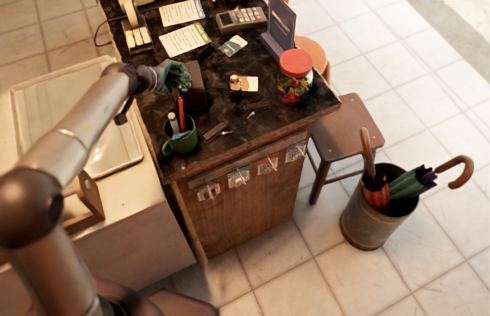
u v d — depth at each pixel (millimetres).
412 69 2489
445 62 2520
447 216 1925
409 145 2163
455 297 1711
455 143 2167
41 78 1367
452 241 1853
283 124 1099
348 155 1634
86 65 1411
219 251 1796
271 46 1232
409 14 2793
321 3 2876
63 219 1092
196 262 1812
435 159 2110
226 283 1757
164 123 1106
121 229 1141
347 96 1814
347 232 1811
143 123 1107
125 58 1255
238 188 1338
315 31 2704
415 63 2518
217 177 1170
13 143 1240
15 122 1263
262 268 1793
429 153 2132
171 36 1311
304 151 1354
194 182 1126
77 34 2715
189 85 1005
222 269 1792
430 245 1844
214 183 1136
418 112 2293
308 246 1848
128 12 1232
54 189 514
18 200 474
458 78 2440
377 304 1699
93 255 1189
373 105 2327
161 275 1635
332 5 2862
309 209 1955
